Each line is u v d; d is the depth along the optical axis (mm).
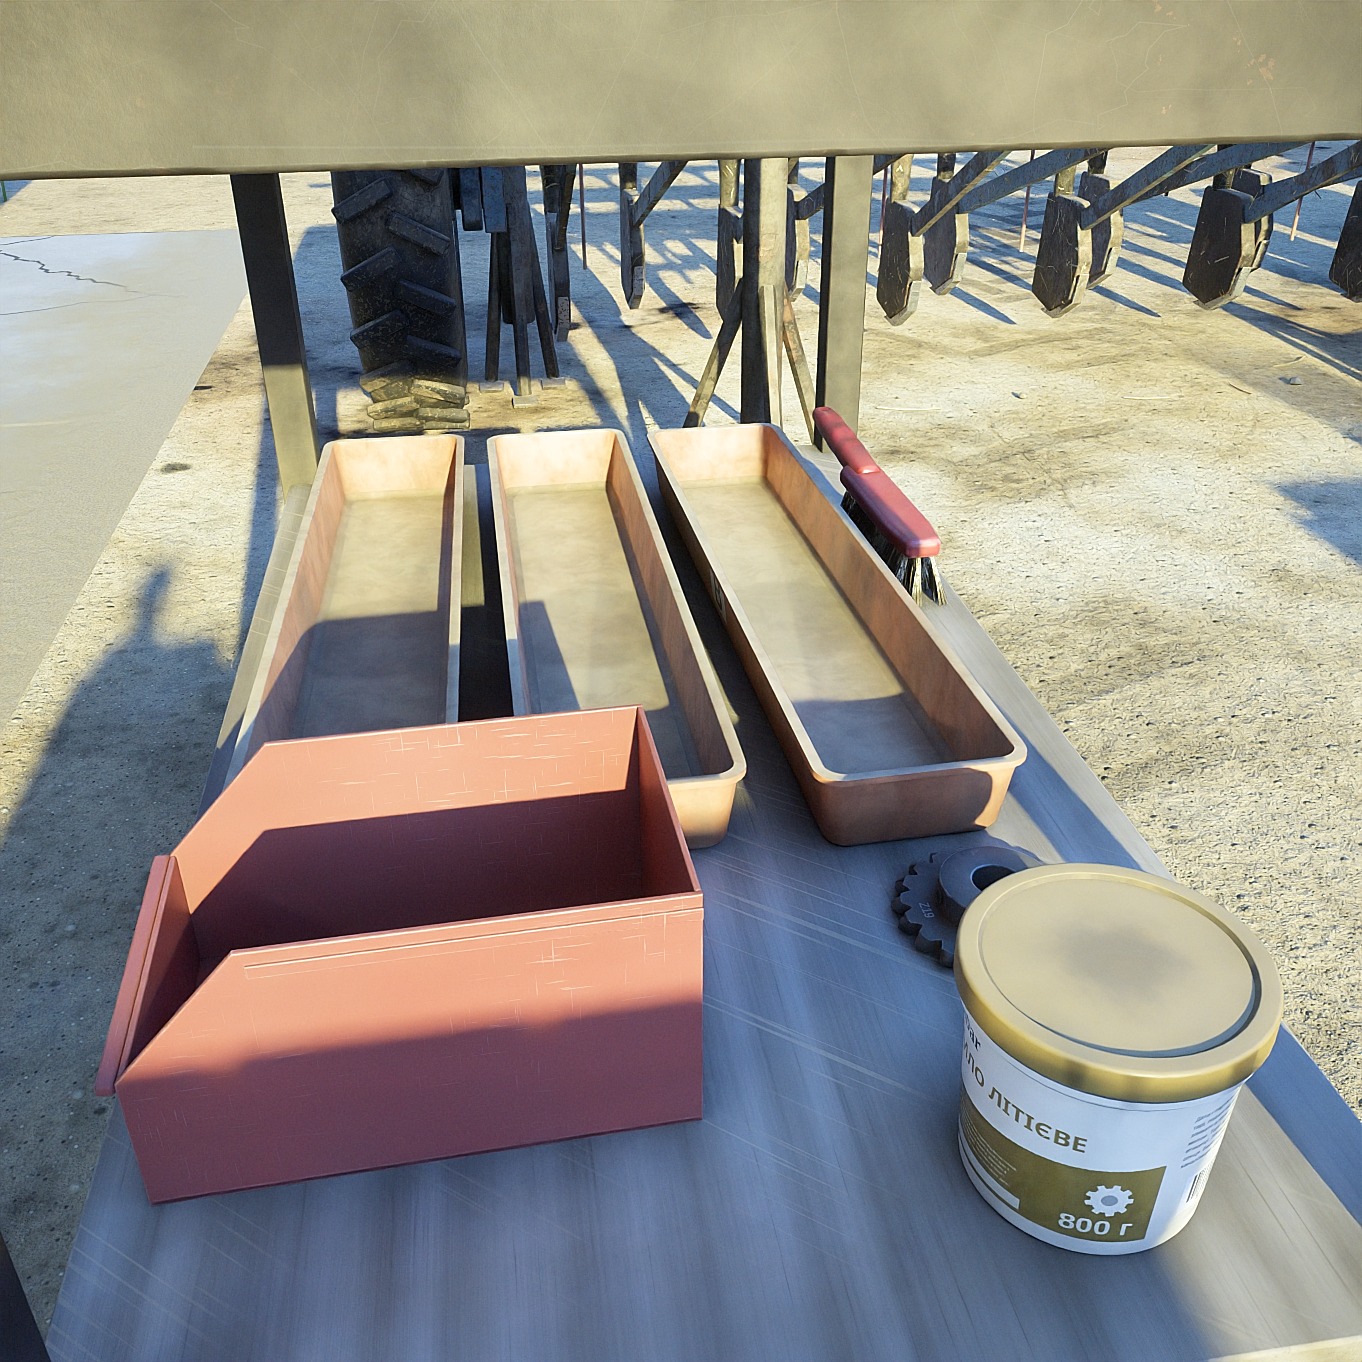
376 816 644
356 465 1195
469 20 261
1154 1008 485
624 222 2417
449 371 1723
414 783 640
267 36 257
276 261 1147
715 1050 615
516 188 2030
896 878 725
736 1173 554
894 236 2308
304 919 666
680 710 871
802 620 989
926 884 706
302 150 268
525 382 2135
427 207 1562
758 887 719
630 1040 547
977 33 277
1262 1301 501
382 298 1609
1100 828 764
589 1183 550
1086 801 788
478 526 1156
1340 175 2063
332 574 1061
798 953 672
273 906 658
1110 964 505
